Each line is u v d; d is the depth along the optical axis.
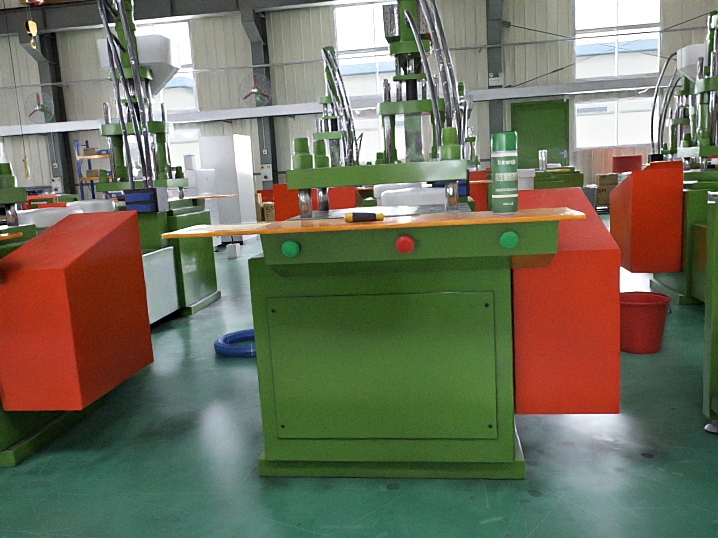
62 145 15.118
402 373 1.840
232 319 4.205
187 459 2.142
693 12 12.927
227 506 1.821
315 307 1.844
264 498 1.853
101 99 14.939
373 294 1.816
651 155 9.137
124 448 2.262
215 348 3.392
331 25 13.957
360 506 1.778
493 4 12.605
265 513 1.771
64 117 15.095
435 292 1.794
